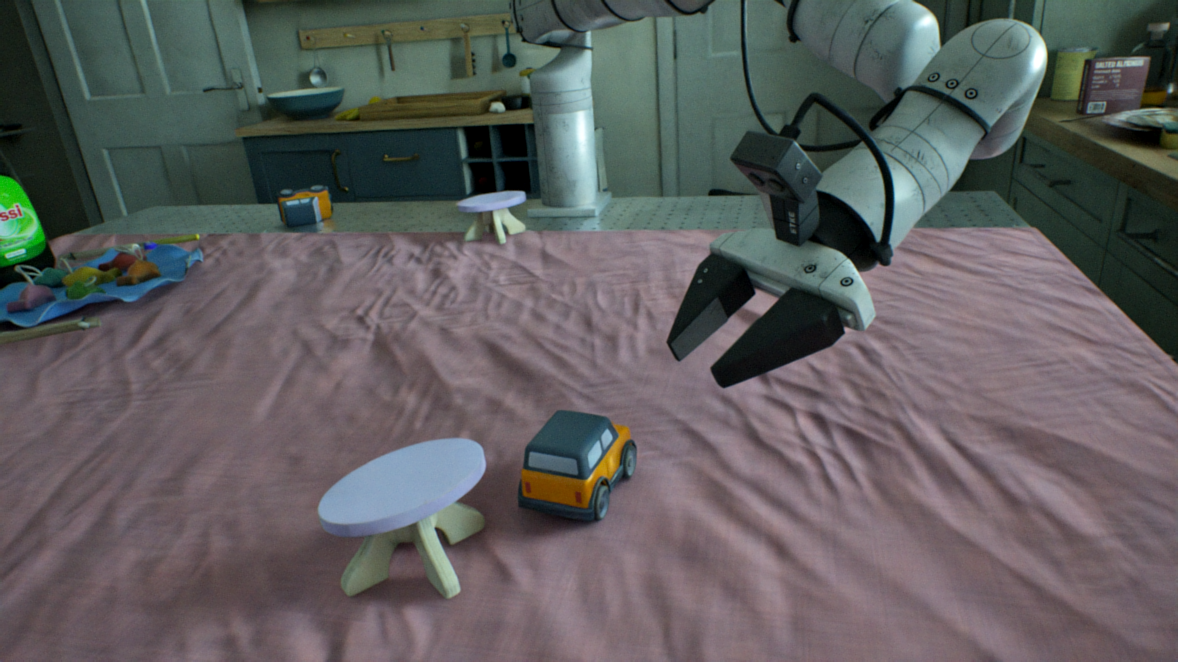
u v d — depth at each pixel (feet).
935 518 1.489
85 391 2.354
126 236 4.241
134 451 1.981
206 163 9.858
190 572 1.512
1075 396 1.873
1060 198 5.118
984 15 7.136
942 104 1.771
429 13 8.913
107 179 10.323
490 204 3.480
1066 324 2.256
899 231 1.735
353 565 1.406
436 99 8.926
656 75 8.615
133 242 4.098
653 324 2.498
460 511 1.514
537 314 2.661
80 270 3.285
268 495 1.744
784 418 1.883
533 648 1.263
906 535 1.450
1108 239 4.388
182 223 4.449
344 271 3.311
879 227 1.697
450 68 9.114
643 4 2.565
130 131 9.932
